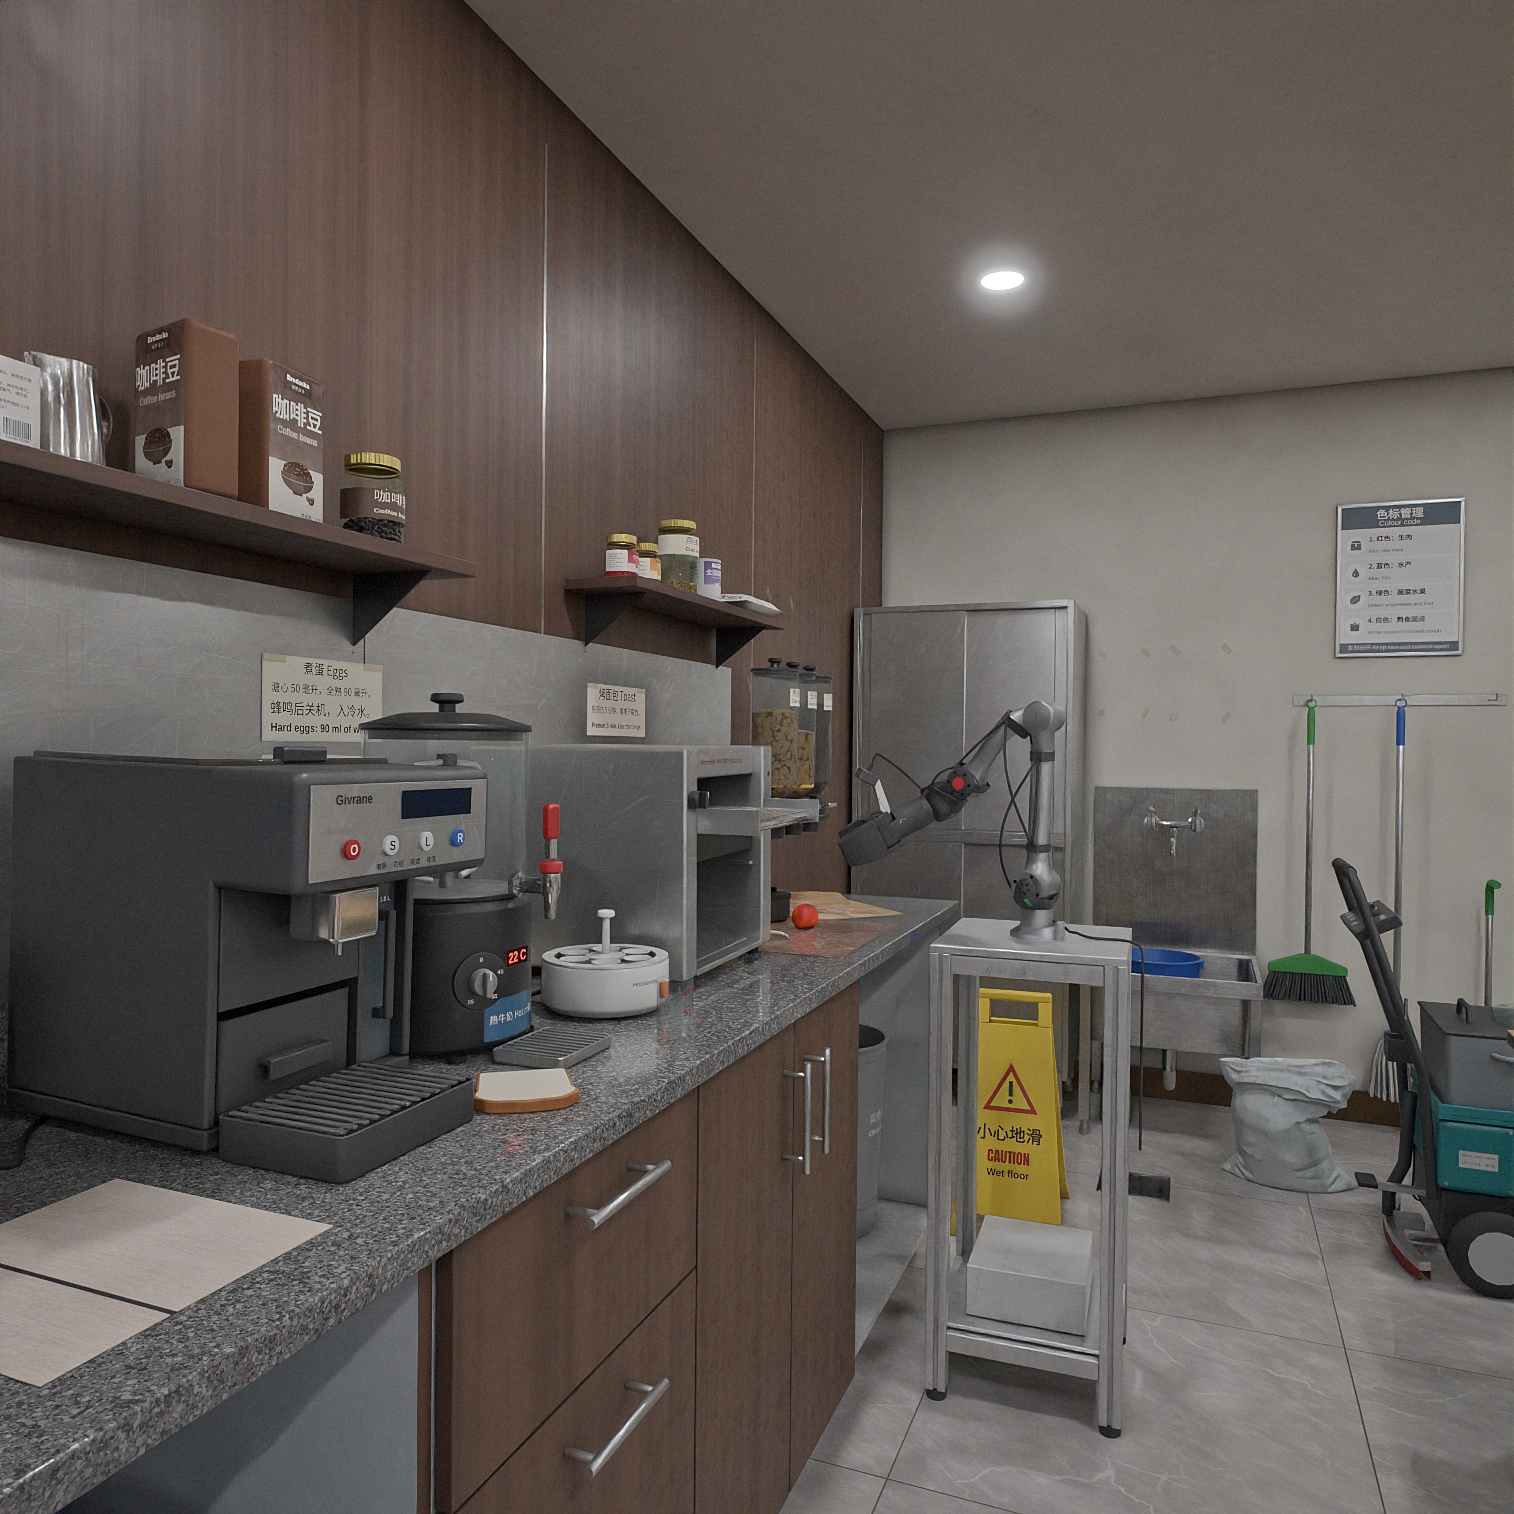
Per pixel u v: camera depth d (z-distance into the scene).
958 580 4.372
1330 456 3.880
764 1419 1.637
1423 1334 2.446
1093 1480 1.945
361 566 1.598
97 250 1.292
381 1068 1.157
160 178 1.369
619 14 1.954
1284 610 3.937
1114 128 2.296
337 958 1.145
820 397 3.739
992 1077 2.987
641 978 1.543
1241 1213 3.079
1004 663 3.887
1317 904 3.903
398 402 1.779
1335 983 3.788
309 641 1.596
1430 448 3.766
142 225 1.347
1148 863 4.106
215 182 1.445
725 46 2.041
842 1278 1.994
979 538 4.340
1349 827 3.864
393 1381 0.941
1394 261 2.902
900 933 2.294
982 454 4.334
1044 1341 2.123
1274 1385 2.243
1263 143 2.347
